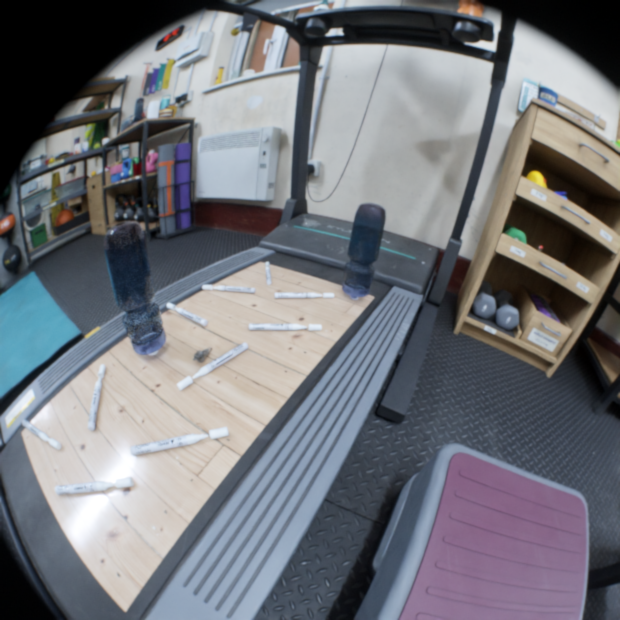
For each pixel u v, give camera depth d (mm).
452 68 544
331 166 1067
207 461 287
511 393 712
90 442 245
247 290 595
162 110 763
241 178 1159
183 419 322
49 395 264
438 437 554
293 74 752
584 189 574
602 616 183
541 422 638
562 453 557
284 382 411
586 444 591
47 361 452
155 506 224
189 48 528
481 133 530
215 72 783
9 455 146
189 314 484
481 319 859
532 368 846
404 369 635
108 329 417
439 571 186
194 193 1421
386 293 726
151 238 1320
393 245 863
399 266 782
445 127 766
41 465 179
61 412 254
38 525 118
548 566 179
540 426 625
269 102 894
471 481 265
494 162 782
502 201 632
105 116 917
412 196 1033
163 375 370
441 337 869
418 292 743
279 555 222
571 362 970
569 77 297
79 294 739
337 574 320
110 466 235
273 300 593
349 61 650
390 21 261
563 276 591
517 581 171
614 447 593
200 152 1118
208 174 1196
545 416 660
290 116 934
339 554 346
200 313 513
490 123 490
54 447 206
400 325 590
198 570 185
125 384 337
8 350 395
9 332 449
